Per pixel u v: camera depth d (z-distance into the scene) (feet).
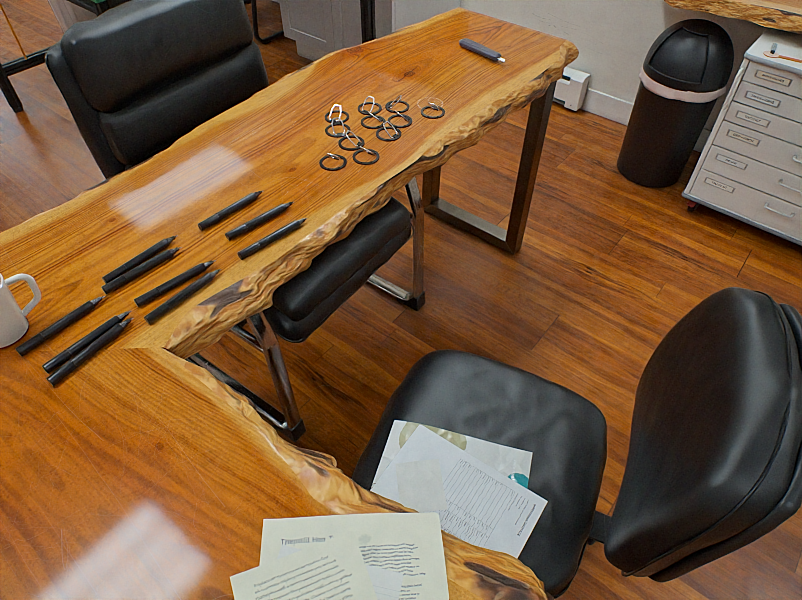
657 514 2.183
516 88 4.645
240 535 2.212
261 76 5.047
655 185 7.838
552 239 7.151
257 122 4.271
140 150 4.367
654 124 7.237
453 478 3.428
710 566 4.506
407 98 4.523
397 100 4.478
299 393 5.599
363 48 5.137
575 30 8.663
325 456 2.546
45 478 2.362
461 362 4.027
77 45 3.803
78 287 3.109
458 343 6.028
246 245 3.344
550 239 7.151
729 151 6.673
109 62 3.957
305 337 4.505
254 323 4.113
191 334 2.941
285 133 4.168
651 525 2.209
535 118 5.596
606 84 8.856
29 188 7.833
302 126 4.233
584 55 8.806
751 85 6.112
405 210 5.085
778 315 2.405
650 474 2.467
